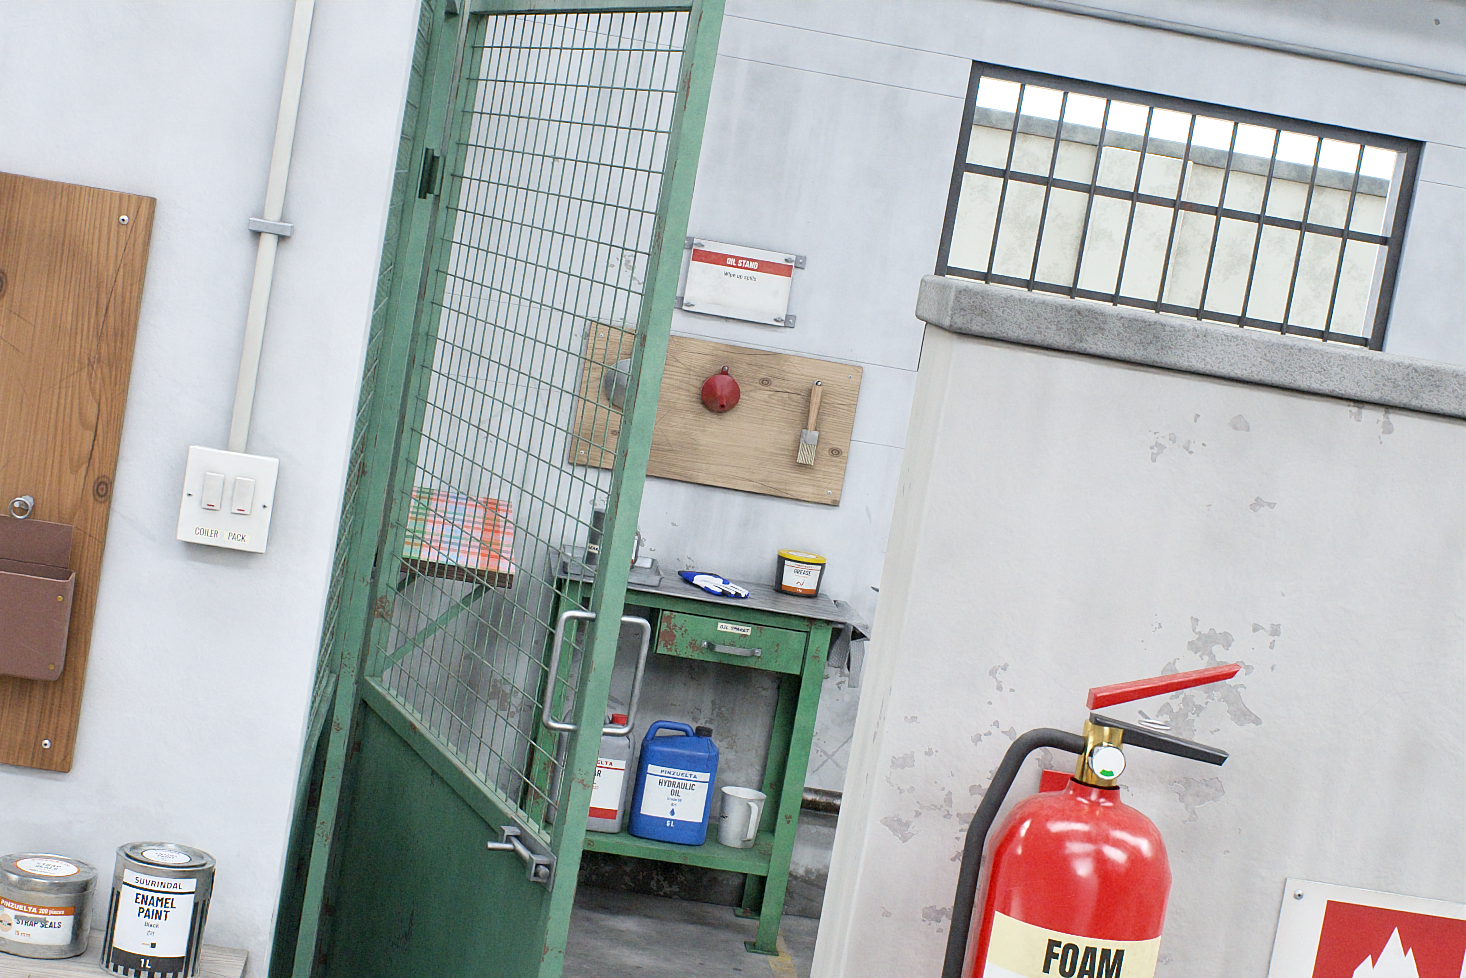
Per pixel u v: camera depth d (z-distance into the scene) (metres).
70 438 3.041
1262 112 6.956
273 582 3.100
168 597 3.091
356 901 4.216
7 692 3.067
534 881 3.440
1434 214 7.004
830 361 6.896
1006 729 2.218
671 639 6.557
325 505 3.095
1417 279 7.020
